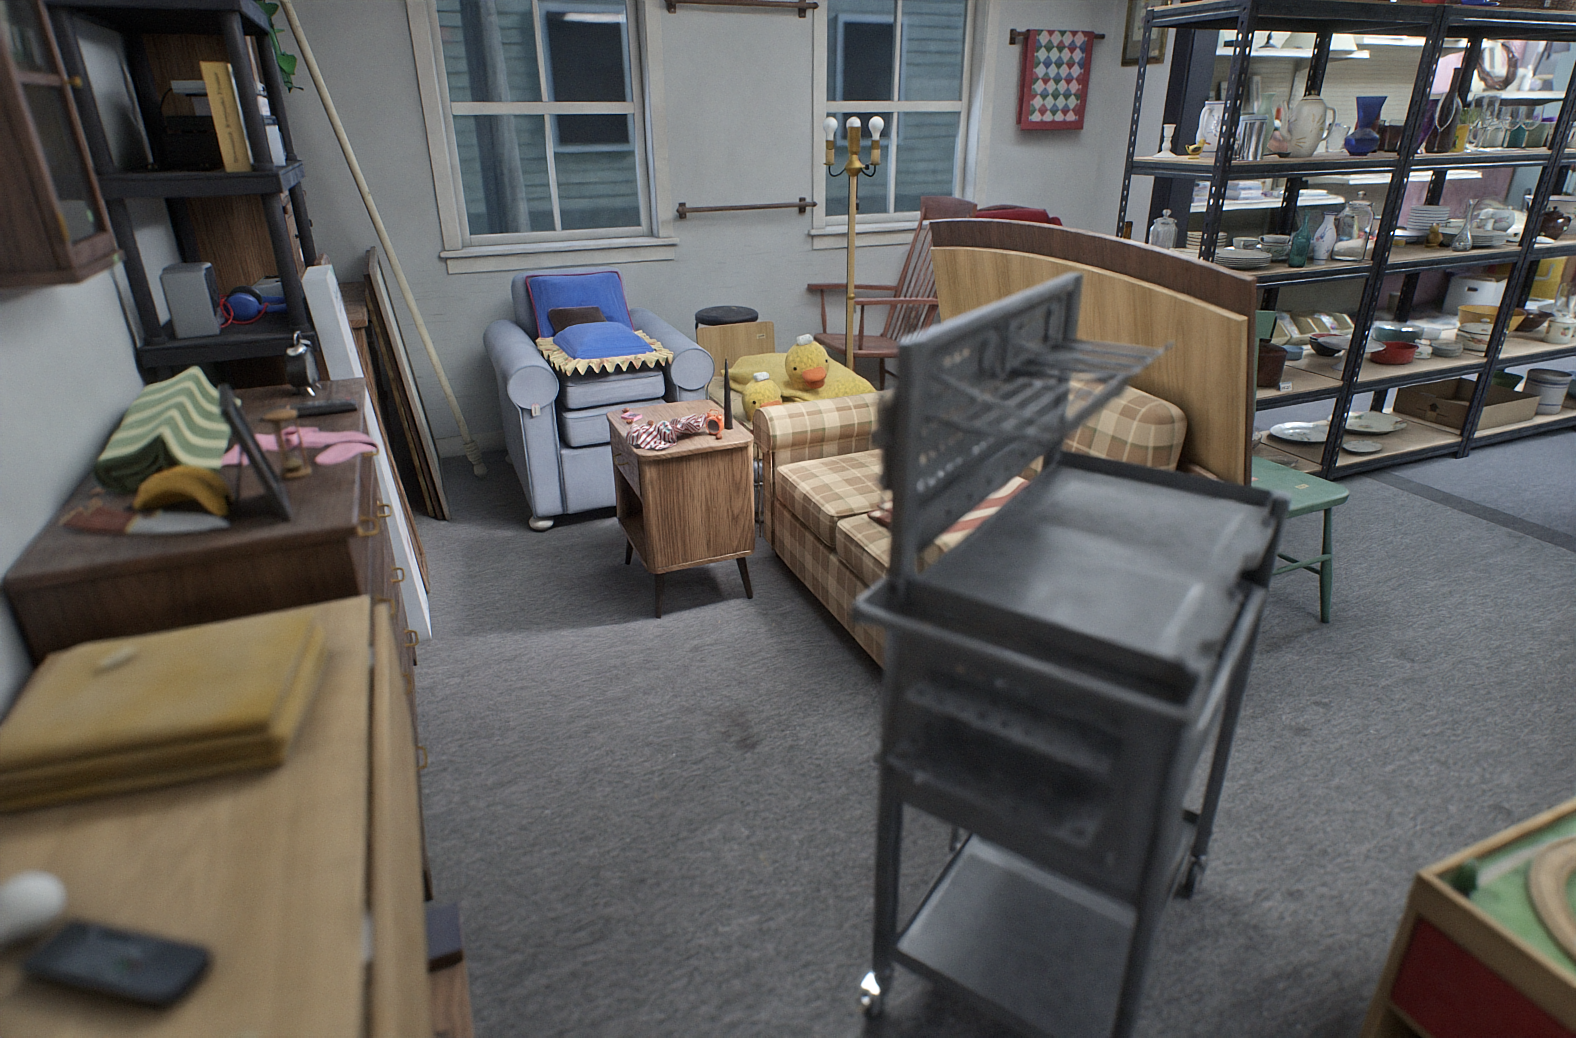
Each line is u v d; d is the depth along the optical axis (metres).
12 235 1.460
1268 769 2.194
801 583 3.084
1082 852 1.223
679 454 2.661
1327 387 3.595
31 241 1.473
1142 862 1.172
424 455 3.477
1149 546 1.421
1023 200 5.020
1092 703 1.136
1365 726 2.346
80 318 1.862
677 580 3.110
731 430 2.820
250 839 0.993
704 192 4.295
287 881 0.938
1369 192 6.004
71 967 0.819
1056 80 4.723
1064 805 1.129
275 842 0.989
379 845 1.016
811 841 1.985
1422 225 3.965
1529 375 4.440
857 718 2.390
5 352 1.499
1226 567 1.343
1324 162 3.144
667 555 2.779
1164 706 0.992
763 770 2.202
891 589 1.260
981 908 1.645
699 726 2.363
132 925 0.888
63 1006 0.807
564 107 4.006
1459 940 1.294
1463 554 3.252
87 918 0.896
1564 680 2.529
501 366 3.353
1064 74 4.729
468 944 1.742
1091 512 1.545
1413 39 5.147
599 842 1.986
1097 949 1.566
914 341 1.131
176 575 1.424
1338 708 2.417
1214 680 1.317
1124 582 1.314
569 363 3.229
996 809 1.124
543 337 3.667
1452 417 4.234
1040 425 1.105
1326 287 6.175
